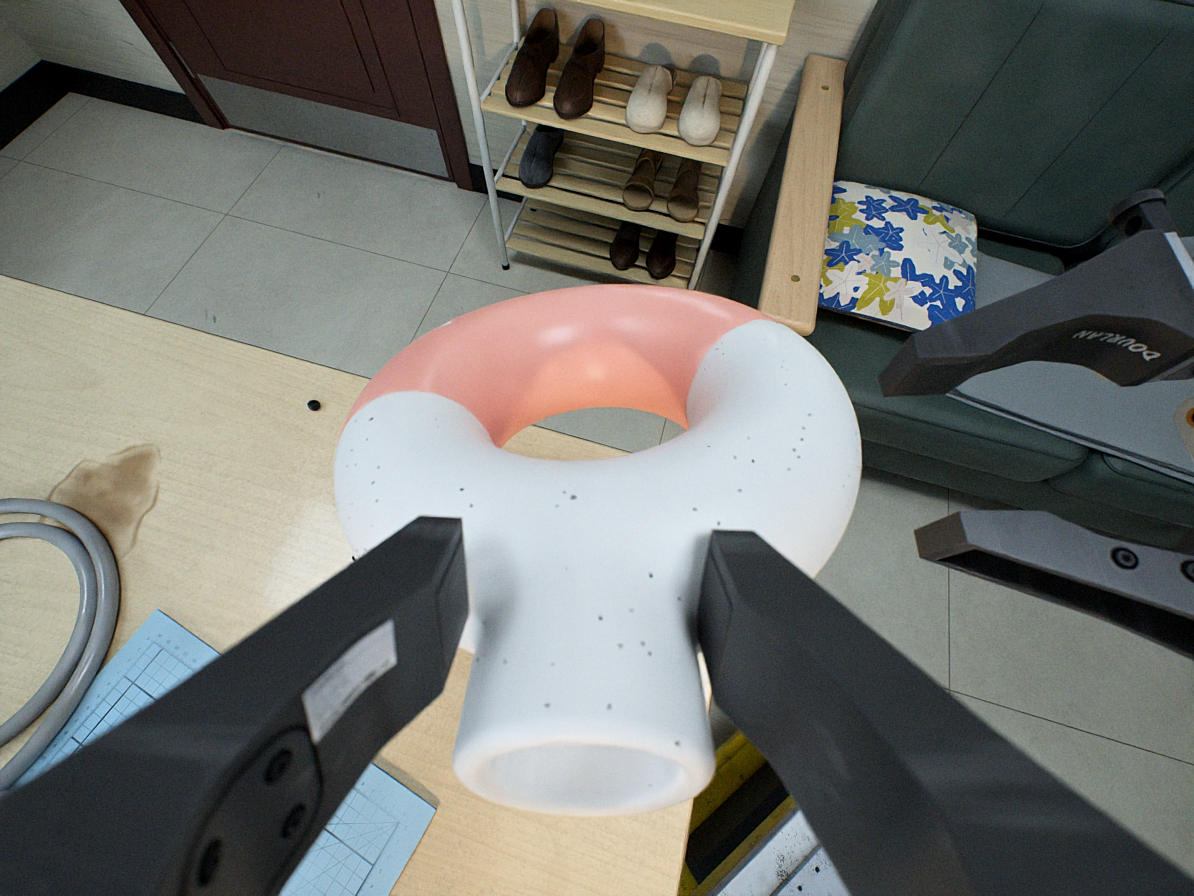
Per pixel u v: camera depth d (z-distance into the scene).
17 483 0.442
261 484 0.450
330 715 0.061
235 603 0.409
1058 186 0.907
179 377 0.491
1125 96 0.783
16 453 0.453
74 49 1.586
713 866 0.741
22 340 0.501
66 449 0.457
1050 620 1.149
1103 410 0.856
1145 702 1.086
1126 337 0.142
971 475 1.040
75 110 1.715
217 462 0.457
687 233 1.189
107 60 1.588
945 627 1.134
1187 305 0.134
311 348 1.367
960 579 1.179
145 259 1.468
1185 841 0.986
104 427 0.467
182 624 0.401
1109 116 0.808
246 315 1.402
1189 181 0.855
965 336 0.141
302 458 0.462
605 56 1.129
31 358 0.493
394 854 0.344
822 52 1.028
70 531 0.427
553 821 0.358
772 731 0.074
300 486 0.451
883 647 0.066
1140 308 0.135
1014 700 1.078
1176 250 0.141
